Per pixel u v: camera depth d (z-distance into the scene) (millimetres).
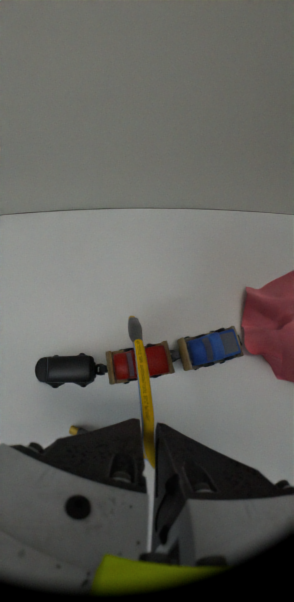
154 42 137
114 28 131
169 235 287
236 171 242
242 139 202
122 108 204
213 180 264
